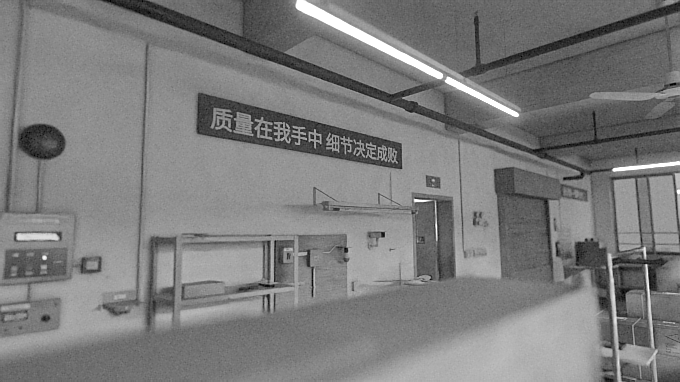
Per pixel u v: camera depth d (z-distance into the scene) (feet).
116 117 7.969
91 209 7.531
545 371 2.986
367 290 12.863
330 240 11.790
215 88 9.579
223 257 9.374
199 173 9.118
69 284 7.191
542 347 2.982
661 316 13.760
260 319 2.558
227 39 8.380
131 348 1.938
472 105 16.427
